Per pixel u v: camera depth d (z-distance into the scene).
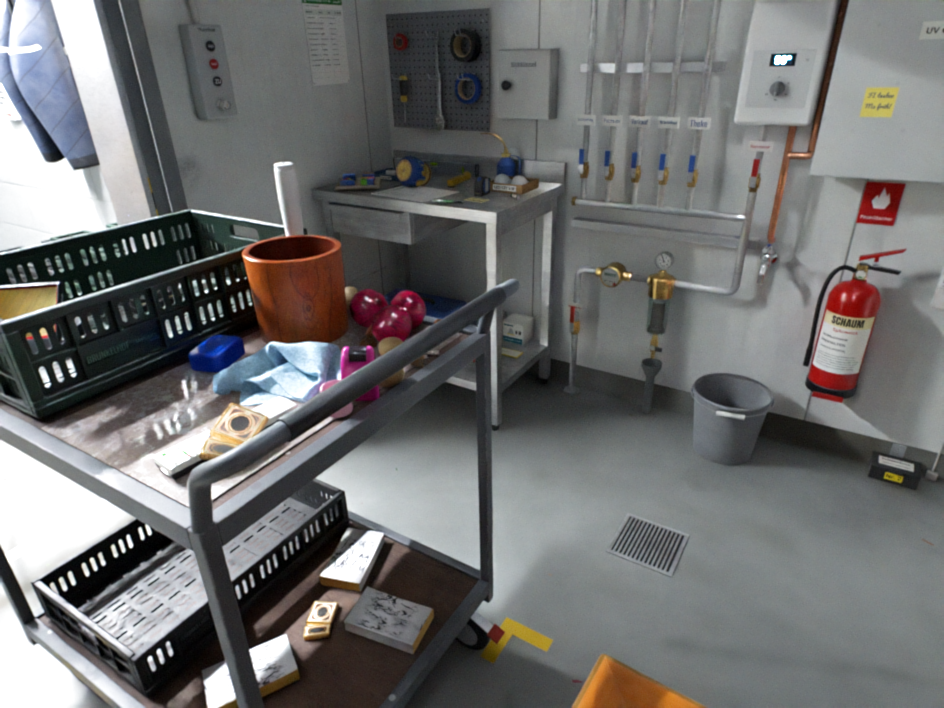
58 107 2.594
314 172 2.511
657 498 2.118
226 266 1.212
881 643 1.603
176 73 1.950
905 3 1.622
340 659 1.351
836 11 1.765
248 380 1.040
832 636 1.622
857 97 1.747
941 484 2.157
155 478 0.842
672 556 1.876
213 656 1.367
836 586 1.768
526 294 2.787
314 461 0.875
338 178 2.630
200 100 1.993
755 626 1.652
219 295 1.205
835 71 1.751
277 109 2.295
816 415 2.313
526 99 2.356
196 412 0.994
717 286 2.319
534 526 2.007
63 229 3.389
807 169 2.020
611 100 2.262
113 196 2.044
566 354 2.798
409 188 2.451
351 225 2.482
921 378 2.083
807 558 1.863
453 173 2.677
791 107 1.889
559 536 1.964
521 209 2.210
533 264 2.706
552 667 1.555
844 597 1.733
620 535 1.960
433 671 1.553
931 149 1.707
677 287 2.318
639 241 2.411
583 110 2.330
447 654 1.595
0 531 2.055
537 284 2.735
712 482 2.188
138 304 1.079
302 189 2.477
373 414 0.968
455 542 1.951
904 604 1.710
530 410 2.645
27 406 0.979
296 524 1.719
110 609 1.476
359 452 2.398
